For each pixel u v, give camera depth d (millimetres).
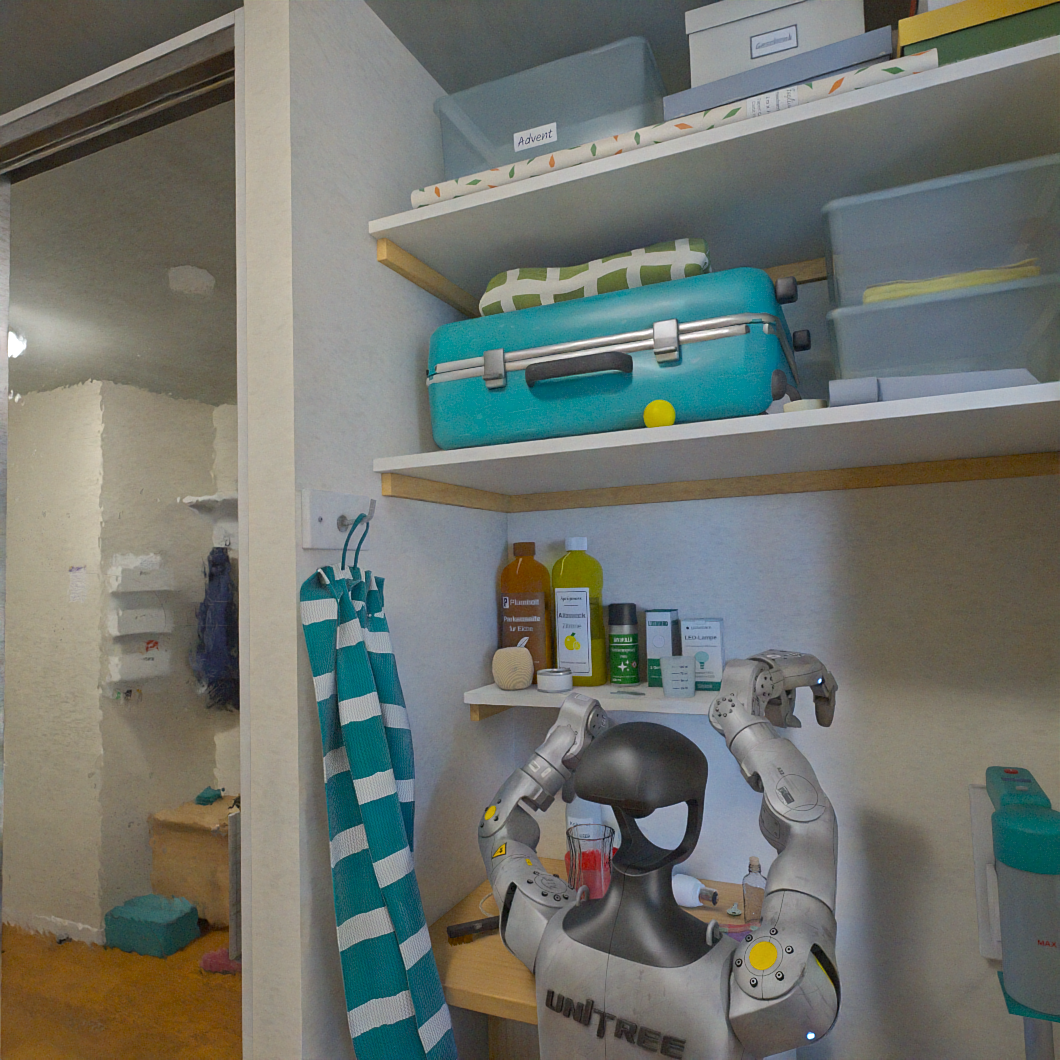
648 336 1030
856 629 1274
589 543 1478
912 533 1245
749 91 1105
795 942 659
